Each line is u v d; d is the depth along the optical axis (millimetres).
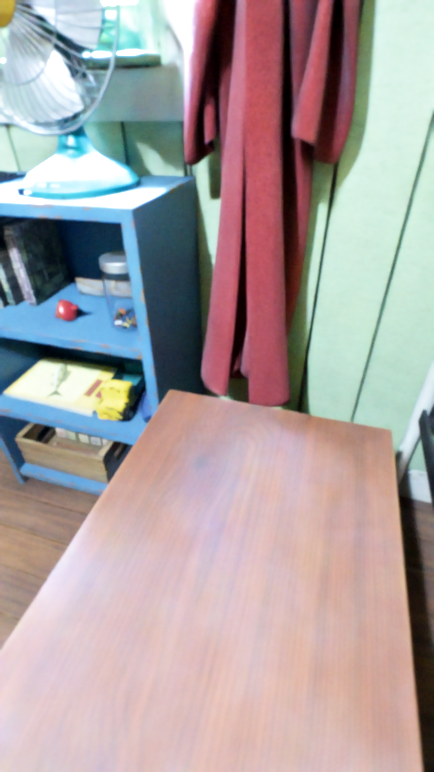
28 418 924
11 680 358
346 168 664
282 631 386
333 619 394
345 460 564
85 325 769
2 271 796
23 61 502
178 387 848
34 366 1057
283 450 582
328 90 560
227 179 596
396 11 538
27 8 500
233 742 321
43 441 1137
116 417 862
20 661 370
